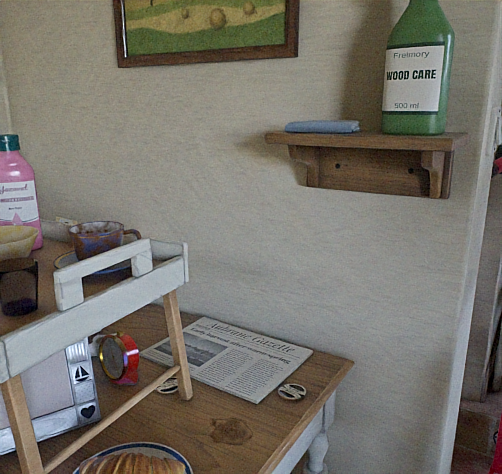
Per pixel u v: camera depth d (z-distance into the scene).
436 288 0.860
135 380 0.887
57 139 1.322
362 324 0.956
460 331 0.891
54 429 0.744
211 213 1.094
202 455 0.705
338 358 0.968
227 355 0.971
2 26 1.333
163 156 1.131
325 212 0.941
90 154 1.264
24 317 0.595
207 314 1.176
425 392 0.919
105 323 0.642
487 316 1.958
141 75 1.108
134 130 1.160
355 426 1.022
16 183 0.824
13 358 0.523
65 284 0.573
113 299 0.649
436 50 0.676
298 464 1.133
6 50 1.348
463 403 2.057
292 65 0.906
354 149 0.863
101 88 1.186
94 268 0.611
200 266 1.151
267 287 1.059
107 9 1.116
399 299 0.902
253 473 0.670
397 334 0.921
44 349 0.558
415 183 0.820
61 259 0.770
